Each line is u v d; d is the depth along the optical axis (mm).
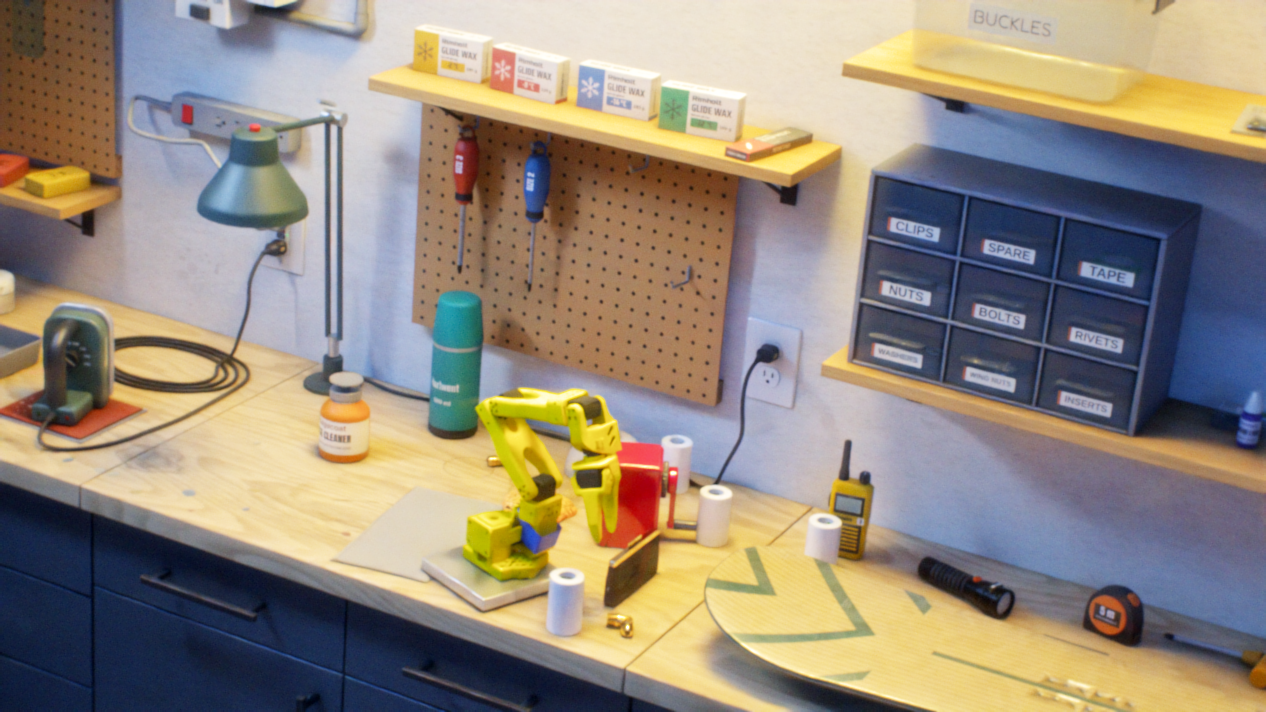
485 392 3576
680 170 3271
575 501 3306
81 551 3302
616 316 3394
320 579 3070
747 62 3199
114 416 3434
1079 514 3164
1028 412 2962
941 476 3247
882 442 3275
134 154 3769
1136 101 2800
